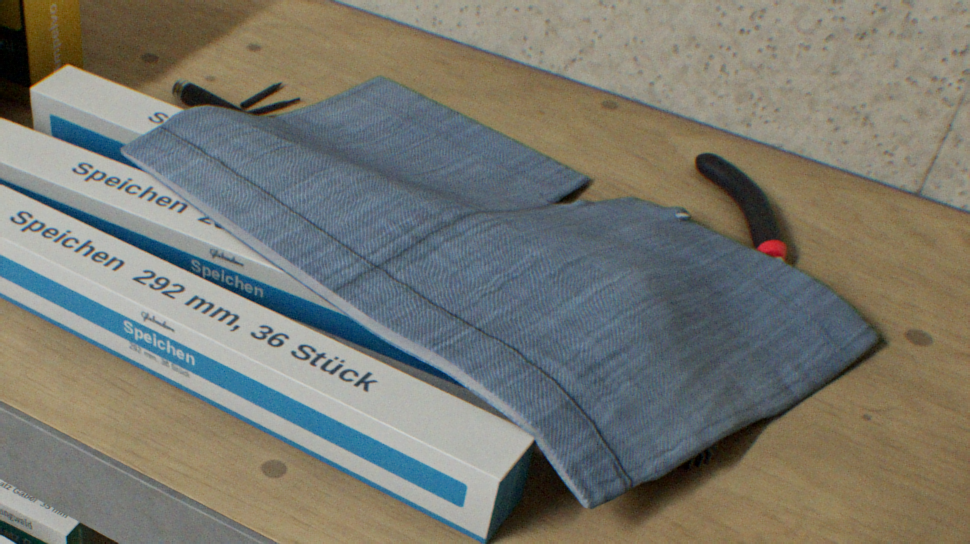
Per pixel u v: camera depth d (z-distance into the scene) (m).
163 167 0.596
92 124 0.636
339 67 0.742
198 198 0.582
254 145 0.609
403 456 0.493
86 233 0.564
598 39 0.726
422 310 0.531
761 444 0.540
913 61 0.643
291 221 0.571
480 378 0.500
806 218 0.655
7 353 0.562
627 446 0.501
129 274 0.545
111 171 0.598
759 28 0.675
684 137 0.704
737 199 0.654
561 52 0.743
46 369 0.555
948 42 0.630
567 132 0.703
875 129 0.673
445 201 0.589
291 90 0.722
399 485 0.504
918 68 0.644
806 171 0.685
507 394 0.496
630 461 0.499
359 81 0.732
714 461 0.532
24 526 0.909
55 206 0.599
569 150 0.690
